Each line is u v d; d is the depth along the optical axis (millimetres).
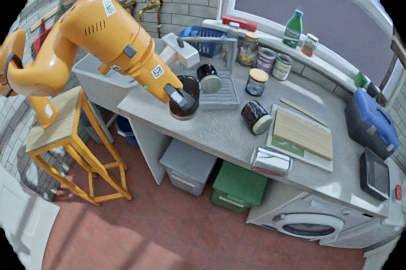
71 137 536
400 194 393
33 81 122
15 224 440
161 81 263
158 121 573
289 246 1112
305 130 558
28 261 395
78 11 106
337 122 643
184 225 1209
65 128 535
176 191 1353
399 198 376
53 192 1138
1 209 283
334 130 613
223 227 1216
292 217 761
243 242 1150
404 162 581
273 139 549
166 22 895
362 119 497
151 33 998
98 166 757
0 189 336
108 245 1033
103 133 965
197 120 585
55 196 1154
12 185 503
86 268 852
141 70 230
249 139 557
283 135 538
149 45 231
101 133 949
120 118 1426
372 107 479
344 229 741
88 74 760
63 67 154
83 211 1148
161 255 1058
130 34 184
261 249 1113
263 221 1075
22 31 93
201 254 1089
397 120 513
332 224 617
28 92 133
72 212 1117
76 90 652
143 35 205
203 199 1332
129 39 185
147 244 1095
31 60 571
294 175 495
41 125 521
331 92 767
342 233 819
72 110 586
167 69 258
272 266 1022
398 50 147
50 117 529
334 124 633
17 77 99
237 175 1018
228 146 539
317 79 775
